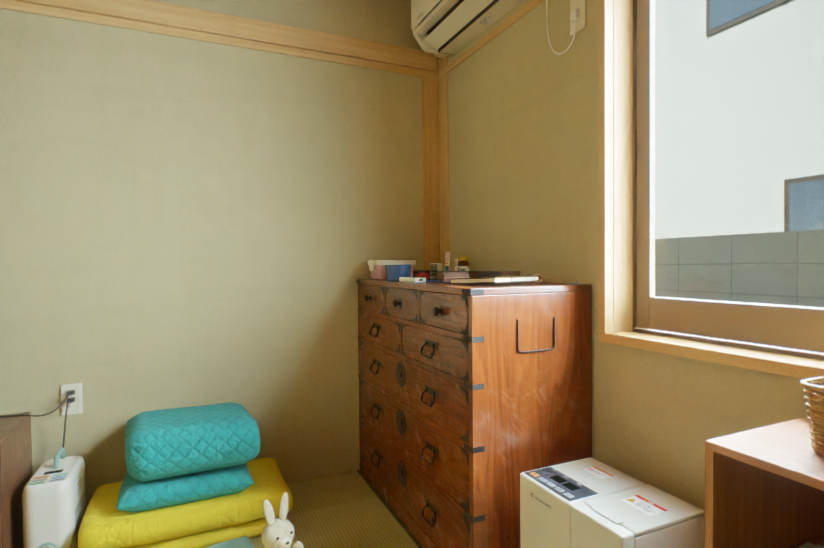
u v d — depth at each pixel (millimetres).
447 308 1573
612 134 1519
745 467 914
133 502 1699
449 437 1574
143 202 2044
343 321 2405
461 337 1492
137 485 1756
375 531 1885
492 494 1473
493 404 1469
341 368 2405
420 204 2565
